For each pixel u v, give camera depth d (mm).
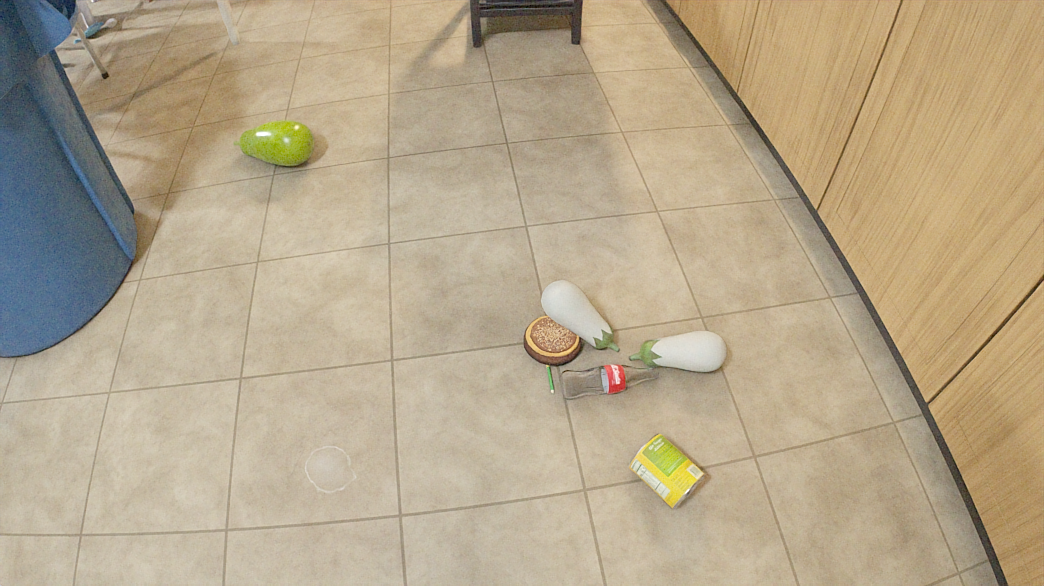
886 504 914
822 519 909
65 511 927
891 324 1000
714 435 1018
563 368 1114
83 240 1120
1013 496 708
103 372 1120
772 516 919
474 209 1381
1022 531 685
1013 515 706
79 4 2175
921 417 1012
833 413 1031
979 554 836
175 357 1143
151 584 856
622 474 981
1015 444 708
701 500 945
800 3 1116
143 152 1591
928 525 881
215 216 1400
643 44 1854
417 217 1370
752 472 971
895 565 846
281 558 896
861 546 873
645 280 1239
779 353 1118
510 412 1060
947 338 850
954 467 927
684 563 881
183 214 1411
